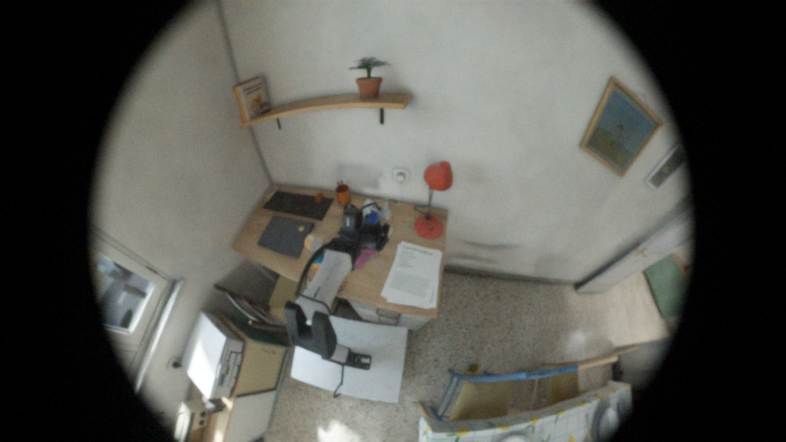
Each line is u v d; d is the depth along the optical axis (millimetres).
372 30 397
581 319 1088
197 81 310
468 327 1308
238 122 718
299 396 865
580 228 827
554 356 936
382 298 773
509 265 1401
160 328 273
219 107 523
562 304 1274
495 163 773
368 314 1076
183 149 403
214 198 712
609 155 388
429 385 1009
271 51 443
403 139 817
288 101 705
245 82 480
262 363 754
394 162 934
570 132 458
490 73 445
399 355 597
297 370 515
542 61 299
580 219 776
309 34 400
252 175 1019
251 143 908
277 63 507
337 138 877
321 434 652
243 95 498
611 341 749
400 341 635
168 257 398
